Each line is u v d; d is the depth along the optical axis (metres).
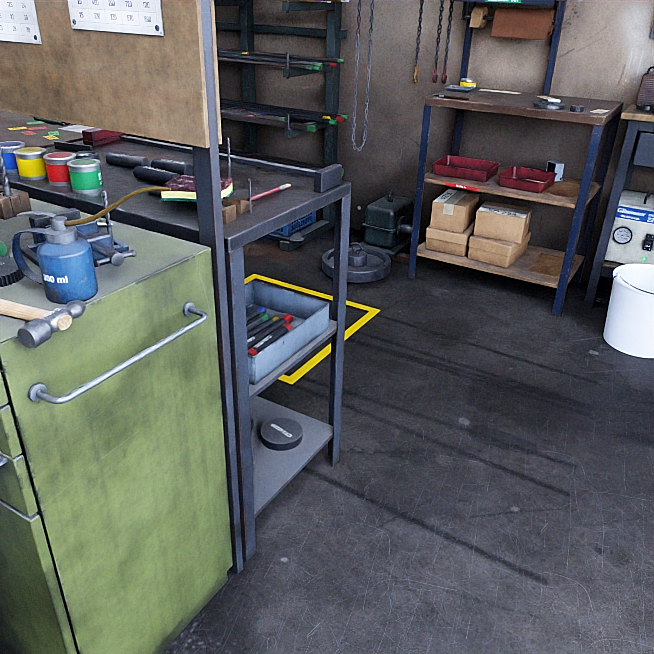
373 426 2.026
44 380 0.855
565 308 2.816
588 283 2.794
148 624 1.232
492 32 2.680
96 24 1.019
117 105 1.072
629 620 1.421
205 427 1.218
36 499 0.939
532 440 1.982
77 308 0.843
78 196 1.321
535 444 1.965
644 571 1.543
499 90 2.877
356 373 2.301
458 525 1.660
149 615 1.227
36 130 1.881
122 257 0.938
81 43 1.057
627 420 2.088
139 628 1.209
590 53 2.679
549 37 2.736
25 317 0.827
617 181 2.564
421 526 1.654
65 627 1.029
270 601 1.442
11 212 1.188
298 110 3.400
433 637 1.372
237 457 1.382
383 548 1.586
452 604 1.447
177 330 0.999
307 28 3.260
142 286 0.967
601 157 2.820
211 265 1.099
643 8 2.519
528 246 3.100
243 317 1.237
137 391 1.022
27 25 1.106
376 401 2.148
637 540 1.630
